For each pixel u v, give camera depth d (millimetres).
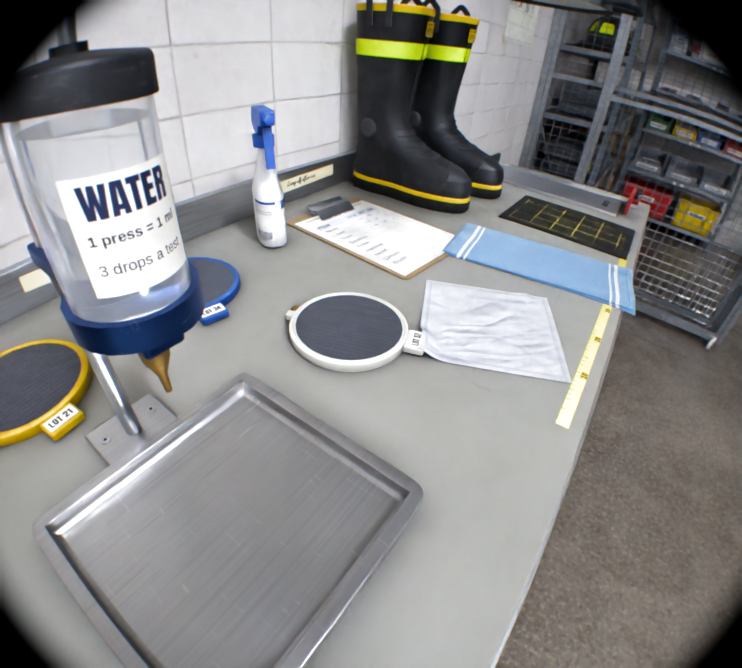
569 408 464
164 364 217
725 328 2026
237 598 284
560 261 761
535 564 324
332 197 942
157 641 254
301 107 834
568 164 2202
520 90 1874
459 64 900
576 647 993
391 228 814
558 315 617
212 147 705
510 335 565
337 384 469
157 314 172
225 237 744
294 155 882
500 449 413
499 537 340
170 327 179
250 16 637
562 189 1125
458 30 836
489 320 590
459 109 1434
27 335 495
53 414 385
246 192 791
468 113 1513
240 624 270
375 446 405
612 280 719
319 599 289
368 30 756
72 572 267
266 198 657
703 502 1358
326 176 968
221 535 320
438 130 994
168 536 314
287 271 662
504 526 348
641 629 1023
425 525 345
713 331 2093
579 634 1020
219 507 339
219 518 331
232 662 250
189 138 659
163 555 302
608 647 989
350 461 382
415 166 885
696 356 2062
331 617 266
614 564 1180
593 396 483
